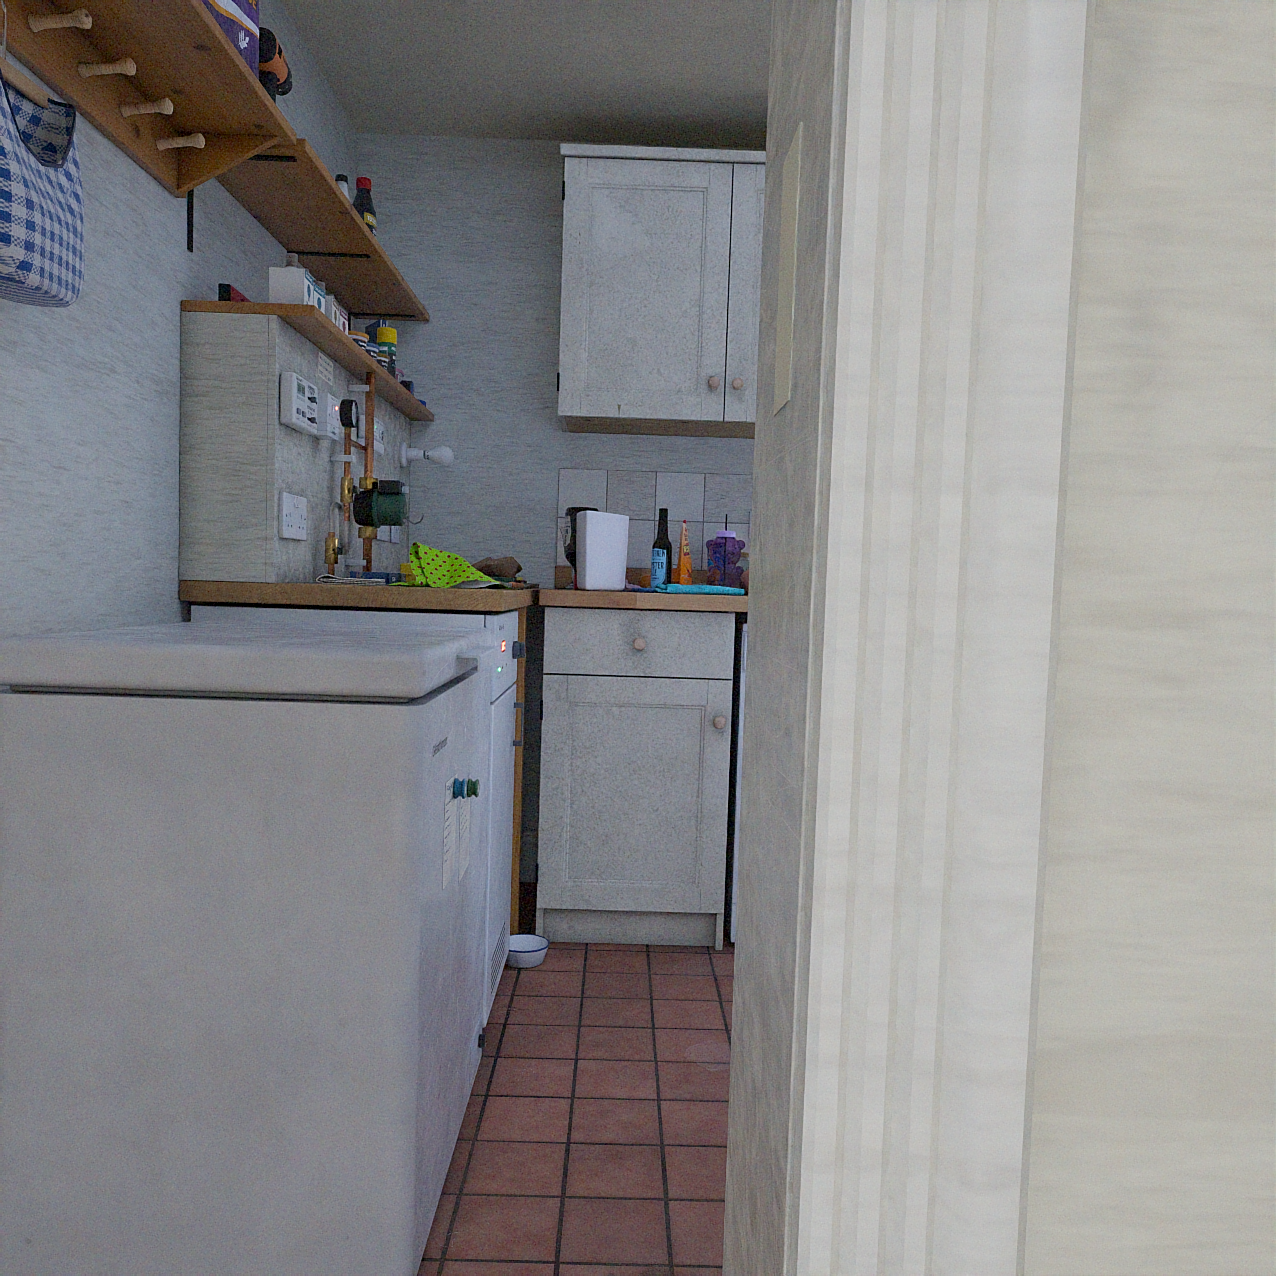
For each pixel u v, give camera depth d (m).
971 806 0.290
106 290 1.702
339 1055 1.291
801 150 0.348
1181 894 0.309
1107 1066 0.312
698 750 2.716
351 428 2.549
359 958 1.285
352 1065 1.292
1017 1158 0.292
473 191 3.221
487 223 3.227
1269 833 0.308
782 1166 0.322
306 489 2.203
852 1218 0.301
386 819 1.275
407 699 1.288
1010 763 0.285
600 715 2.708
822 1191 0.300
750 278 2.930
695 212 2.926
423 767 1.298
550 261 3.236
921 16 0.280
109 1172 1.297
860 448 0.288
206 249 2.096
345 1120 1.296
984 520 0.285
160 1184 1.298
